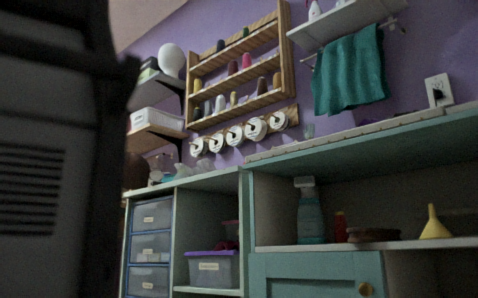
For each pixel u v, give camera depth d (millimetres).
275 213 1253
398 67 1406
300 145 1069
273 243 1207
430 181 1212
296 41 1649
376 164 1164
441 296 1112
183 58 2386
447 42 1294
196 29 2489
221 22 2301
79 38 374
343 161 1121
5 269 270
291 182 1372
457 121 793
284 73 1695
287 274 1011
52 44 251
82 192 315
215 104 2156
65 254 294
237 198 1784
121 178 311
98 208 287
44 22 361
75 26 372
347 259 900
